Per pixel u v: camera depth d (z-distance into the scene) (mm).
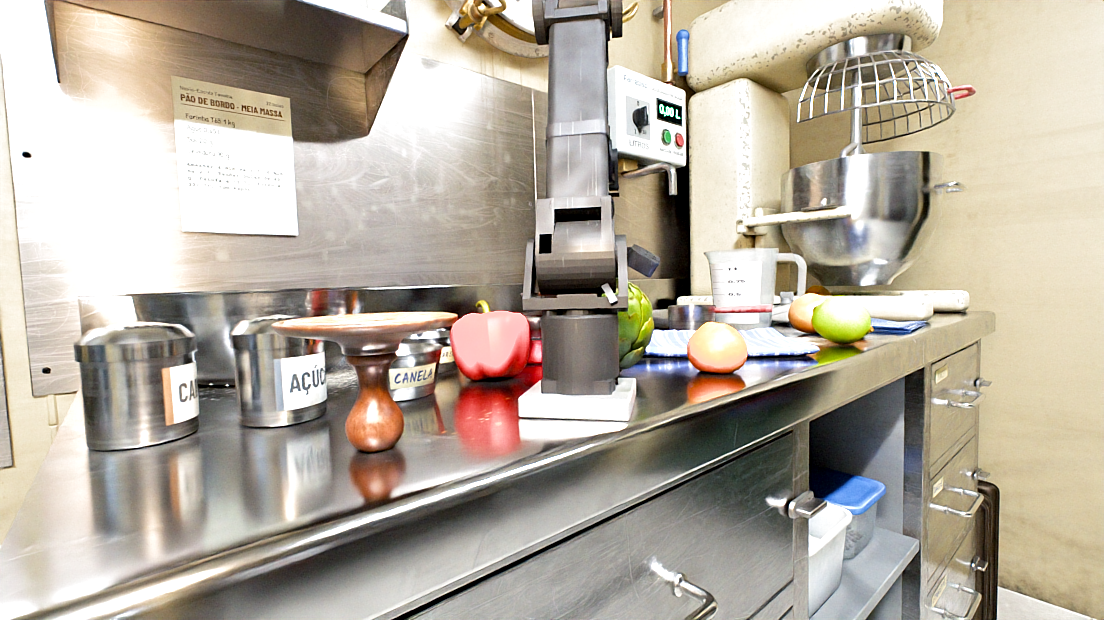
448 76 954
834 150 1630
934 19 1076
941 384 959
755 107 1262
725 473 459
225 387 525
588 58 441
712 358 501
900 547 880
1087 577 1250
